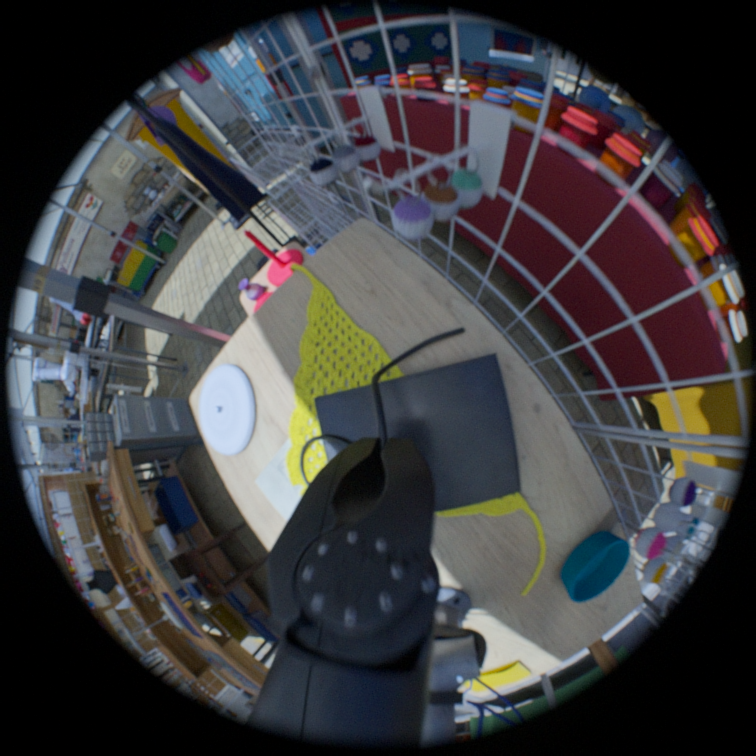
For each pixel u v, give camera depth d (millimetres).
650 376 351
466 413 226
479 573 203
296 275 316
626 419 709
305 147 136
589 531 172
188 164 421
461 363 233
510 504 209
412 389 241
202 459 1259
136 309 268
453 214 142
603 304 434
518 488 202
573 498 190
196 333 452
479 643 105
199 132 486
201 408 319
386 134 156
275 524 273
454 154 99
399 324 269
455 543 219
